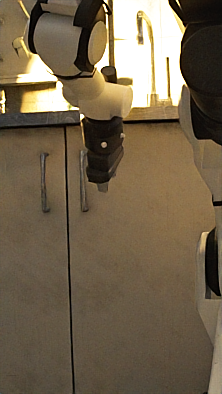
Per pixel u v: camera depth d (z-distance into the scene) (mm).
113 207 1773
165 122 1735
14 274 1840
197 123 1152
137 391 1780
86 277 1796
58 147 1798
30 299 1833
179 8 1163
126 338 1780
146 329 1768
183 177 1731
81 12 1177
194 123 1154
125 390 1787
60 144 1796
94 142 1517
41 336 1831
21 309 1840
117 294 1780
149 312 1764
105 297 1788
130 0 2405
